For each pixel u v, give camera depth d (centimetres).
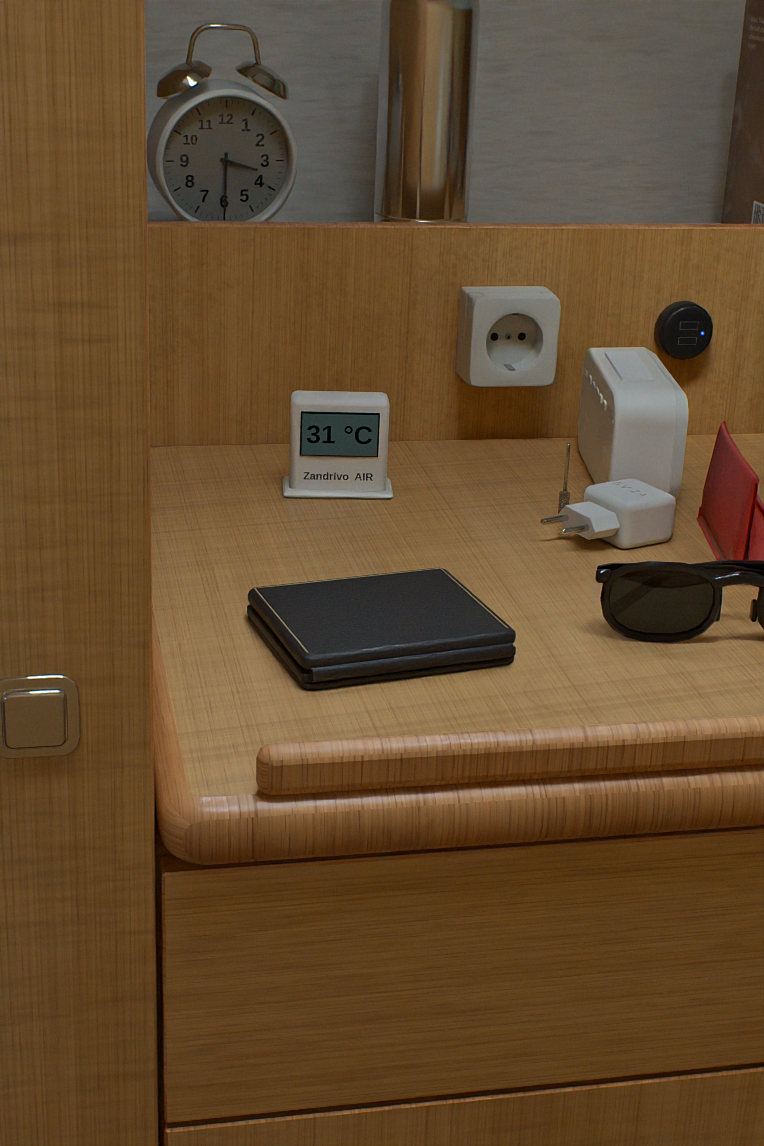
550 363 112.2
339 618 81.5
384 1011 73.6
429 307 113.0
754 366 119.4
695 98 134.4
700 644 84.6
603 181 133.9
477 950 73.4
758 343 118.8
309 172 129.6
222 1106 73.8
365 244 110.6
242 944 70.9
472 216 132.6
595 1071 77.2
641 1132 79.2
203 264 108.9
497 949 73.6
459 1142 77.2
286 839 68.3
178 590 88.5
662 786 71.4
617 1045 76.9
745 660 83.0
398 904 71.7
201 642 82.4
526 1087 77.3
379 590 85.0
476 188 132.2
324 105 129.2
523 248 112.8
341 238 110.1
